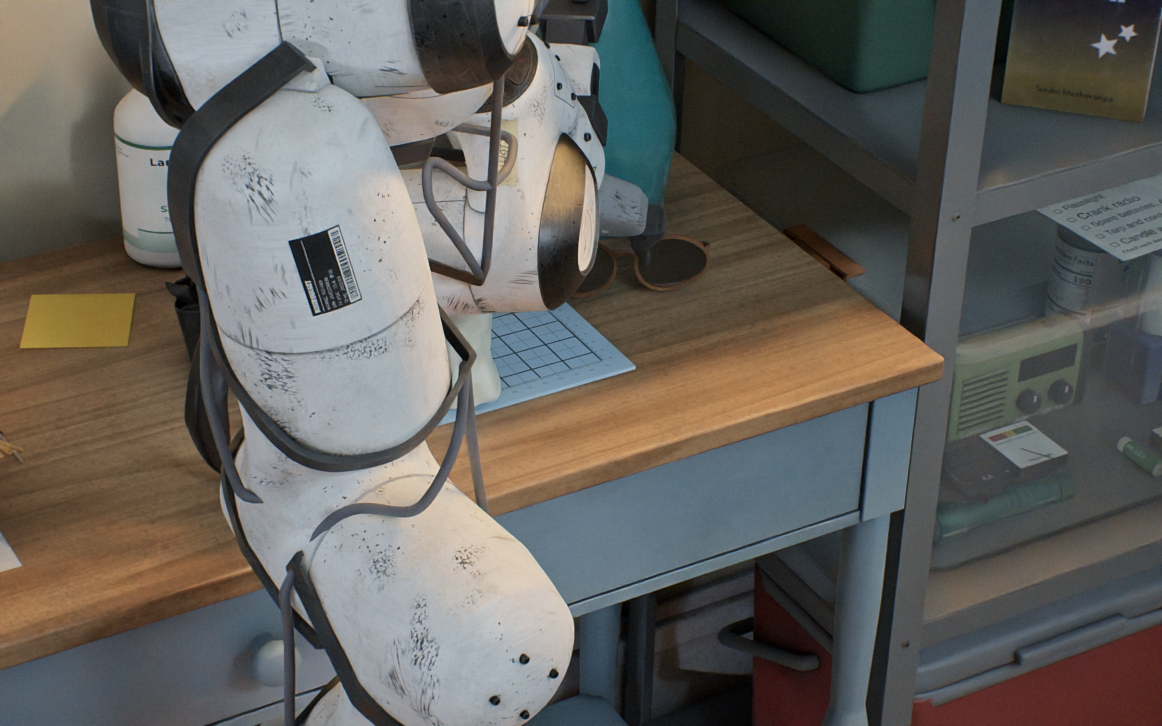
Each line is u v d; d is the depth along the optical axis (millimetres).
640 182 1939
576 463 1694
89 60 1893
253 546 1367
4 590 1561
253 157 1157
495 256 1553
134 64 1210
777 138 2285
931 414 1922
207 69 1196
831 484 1849
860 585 1926
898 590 2004
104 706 1598
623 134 1910
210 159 1169
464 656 1258
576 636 2452
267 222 1162
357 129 1174
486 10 1173
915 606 2025
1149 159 1909
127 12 1199
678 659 2540
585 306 1873
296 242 1166
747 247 1957
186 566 1586
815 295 1896
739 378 1792
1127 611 2267
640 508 1759
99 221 1965
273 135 1159
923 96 1965
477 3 1168
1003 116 1938
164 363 1790
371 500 1324
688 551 1806
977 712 2232
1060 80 1934
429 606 1268
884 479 1872
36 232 1941
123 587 1566
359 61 1189
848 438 1834
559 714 2392
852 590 1931
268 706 1671
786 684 2347
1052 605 2240
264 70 1176
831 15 1961
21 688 1557
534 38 1566
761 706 2406
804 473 1828
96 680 1584
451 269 1547
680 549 1800
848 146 1907
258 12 1181
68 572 1578
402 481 1336
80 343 1810
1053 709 2290
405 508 1300
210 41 1191
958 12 1742
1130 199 2158
